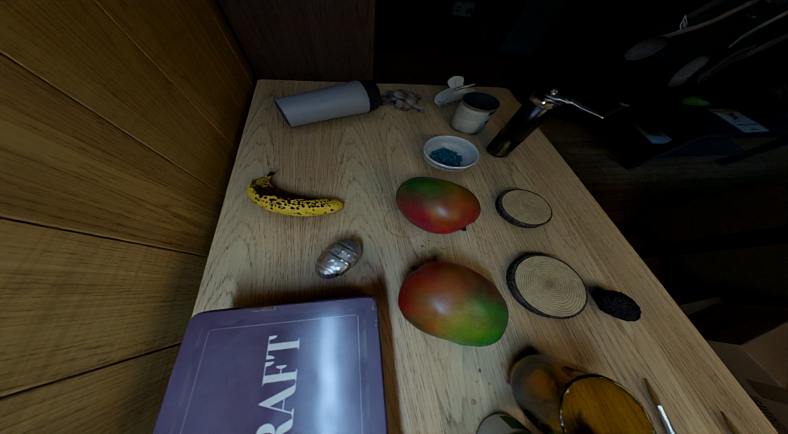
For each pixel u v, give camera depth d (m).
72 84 0.186
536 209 0.361
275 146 0.394
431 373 0.240
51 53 0.174
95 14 0.209
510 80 2.082
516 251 0.332
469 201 0.279
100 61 0.209
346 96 0.402
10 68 0.152
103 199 0.200
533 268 0.304
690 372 0.268
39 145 0.162
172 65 0.296
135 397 0.209
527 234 0.351
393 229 0.330
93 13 0.207
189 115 0.318
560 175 0.434
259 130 0.411
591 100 2.041
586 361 0.263
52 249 0.163
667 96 1.350
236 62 0.475
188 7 0.340
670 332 0.292
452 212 0.268
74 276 0.174
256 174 0.357
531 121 0.347
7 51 0.151
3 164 0.145
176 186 0.282
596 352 0.269
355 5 0.429
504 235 0.345
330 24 0.455
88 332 0.179
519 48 2.336
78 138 0.186
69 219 0.175
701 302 0.796
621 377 0.258
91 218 0.189
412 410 0.222
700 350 0.284
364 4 0.429
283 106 0.372
